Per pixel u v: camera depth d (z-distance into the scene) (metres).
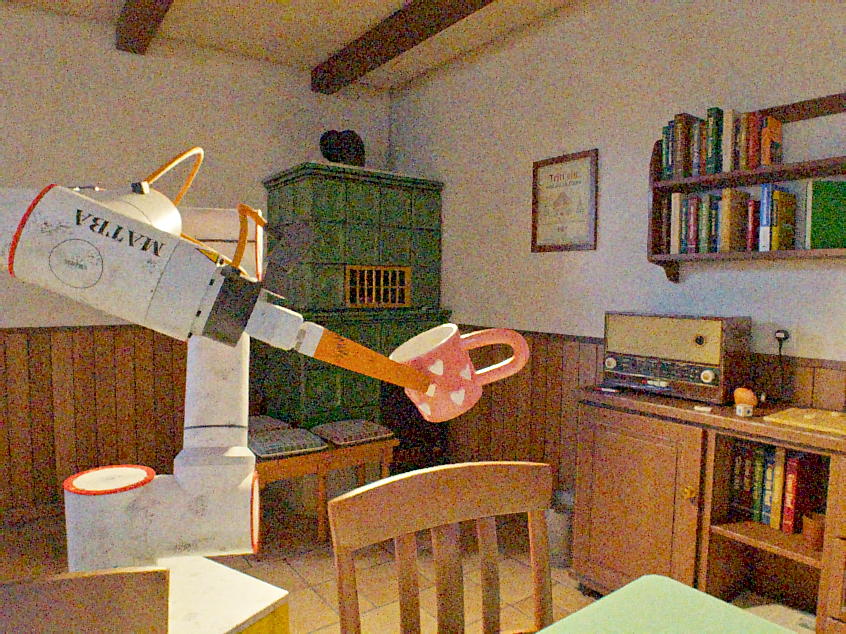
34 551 2.415
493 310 3.080
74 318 2.814
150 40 2.742
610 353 2.148
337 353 0.453
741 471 1.795
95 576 0.563
